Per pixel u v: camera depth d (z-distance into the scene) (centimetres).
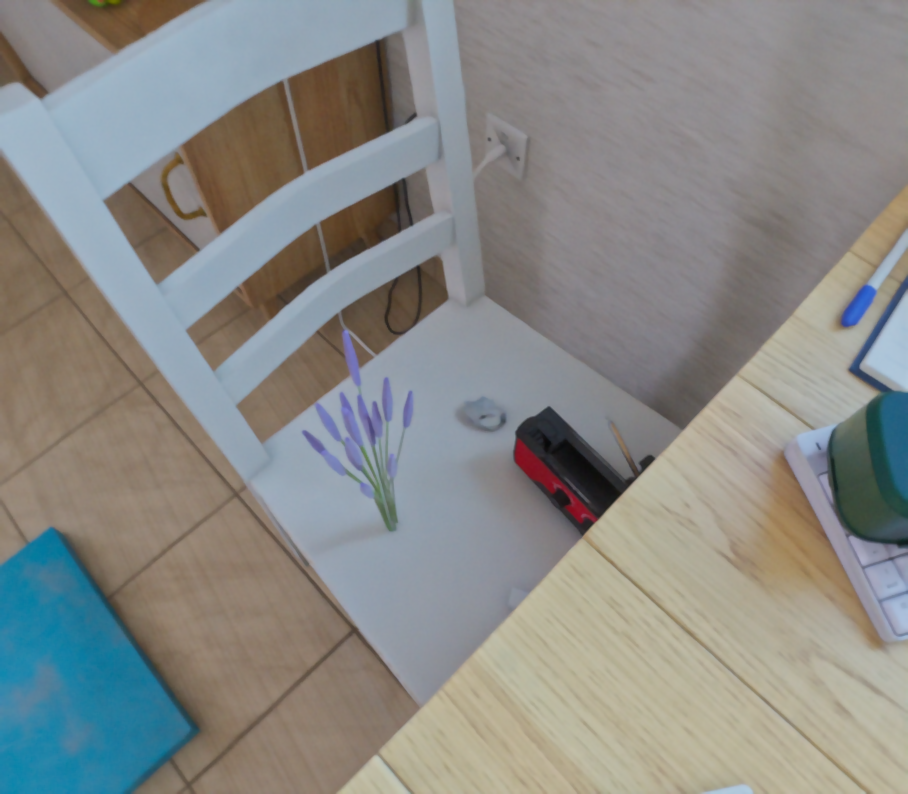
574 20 75.9
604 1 71.3
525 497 70.0
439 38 57.2
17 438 125.4
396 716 100.9
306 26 50.3
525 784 31.8
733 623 35.5
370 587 65.4
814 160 65.1
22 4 117.6
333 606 109.5
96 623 104.1
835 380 43.2
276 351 65.6
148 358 134.4
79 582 107.4
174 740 95.5
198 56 45.8
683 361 100.6
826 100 60.3
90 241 45.4
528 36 82.7
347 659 105.1
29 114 38.4
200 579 111.7
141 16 85.2
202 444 124.5
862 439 33.5
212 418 62.6
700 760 32.1
